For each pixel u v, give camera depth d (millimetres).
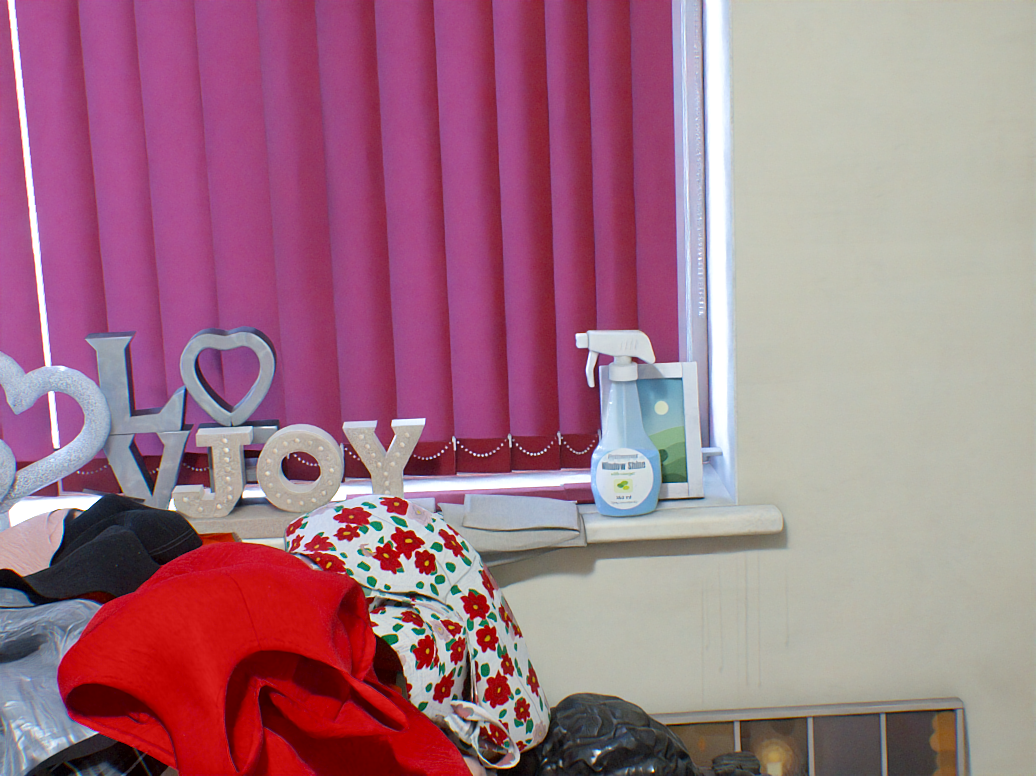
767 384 2178
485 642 1960
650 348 2139
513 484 2346
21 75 2176
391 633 1877
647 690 2258
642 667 2251
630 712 2076
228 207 2210
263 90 2192
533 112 2194
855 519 2221
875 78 2102
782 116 2107
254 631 1605
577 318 2255
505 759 1912
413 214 2218
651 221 2232
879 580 2241
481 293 2242
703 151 2324
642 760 2033
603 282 2251
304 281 2229
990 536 2235
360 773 1707
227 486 2145
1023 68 2108
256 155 2188
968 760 2301
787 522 2218
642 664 2250
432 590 1933
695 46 2194
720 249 2230
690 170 2328
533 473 2398
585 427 2286
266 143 2207
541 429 2284
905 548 2233
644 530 2164
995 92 2113
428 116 2188
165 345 2252
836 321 2165
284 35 2164
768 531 2173
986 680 2277
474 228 2225
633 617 2236
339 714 1650
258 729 1551
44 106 2173
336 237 2231
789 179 2124
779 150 2115
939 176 2132
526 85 2188
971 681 2277
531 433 2287
